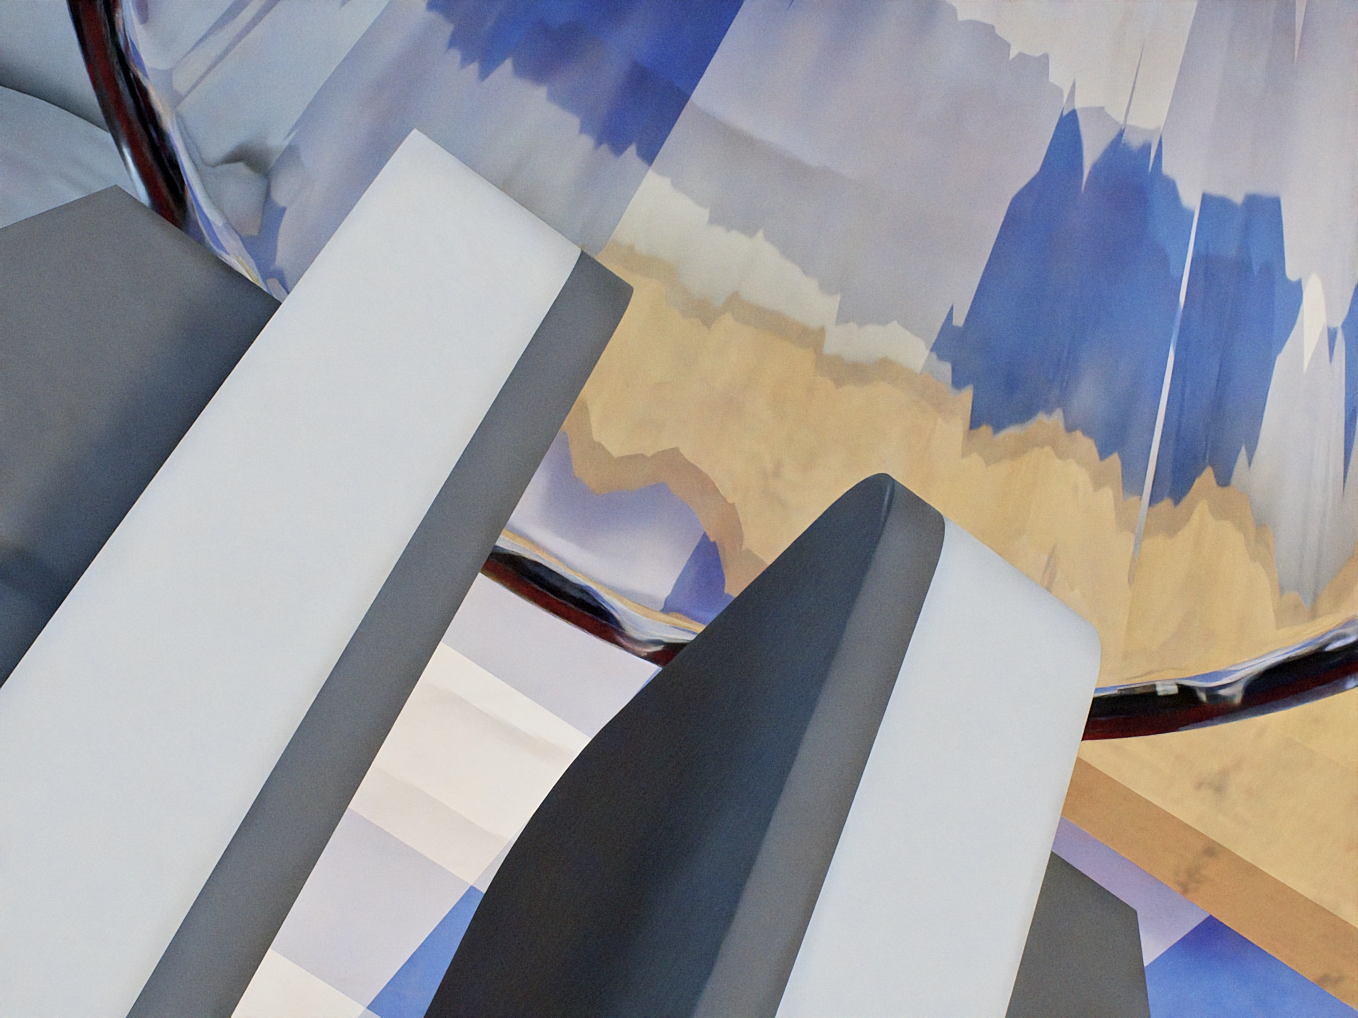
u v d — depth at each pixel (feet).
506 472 0.173
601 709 0.816
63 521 0.166
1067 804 0.676
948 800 0.178
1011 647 0.191
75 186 0.694
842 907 0.167
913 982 0.166
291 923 0.931
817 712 0.176
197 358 0.181
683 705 0.215
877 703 0.180
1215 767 0.643
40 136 0.702
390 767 0.862
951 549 0.194
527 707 0.825
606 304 0.188
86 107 0.726
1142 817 0.660
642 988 0.170
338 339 0.171
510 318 0.181
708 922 0.166
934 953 0.169
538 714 0.825
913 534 0.192
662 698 0.224
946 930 0.171
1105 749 0.651
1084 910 0.198
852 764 0.175
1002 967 0.172
